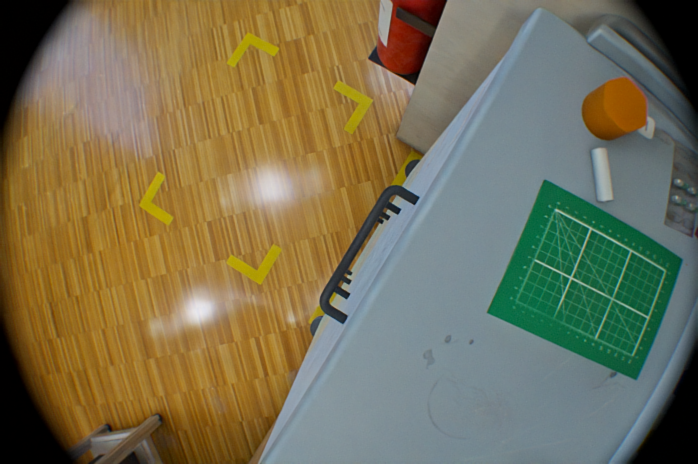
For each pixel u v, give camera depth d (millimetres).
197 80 1229
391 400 275
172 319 1200
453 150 296
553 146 280
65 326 1206
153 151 1223
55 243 1218
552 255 273
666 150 278
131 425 1188
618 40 257
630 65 268
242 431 1182
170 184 1217
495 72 340
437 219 279
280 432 300
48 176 1228
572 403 272
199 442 1182
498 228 278
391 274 279
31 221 1223
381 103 1215
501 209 279
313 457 274
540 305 271
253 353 1191
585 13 362
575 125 280
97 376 1197
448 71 665
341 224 1202
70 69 1244
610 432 270
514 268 273
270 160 1214
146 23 1243
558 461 270
